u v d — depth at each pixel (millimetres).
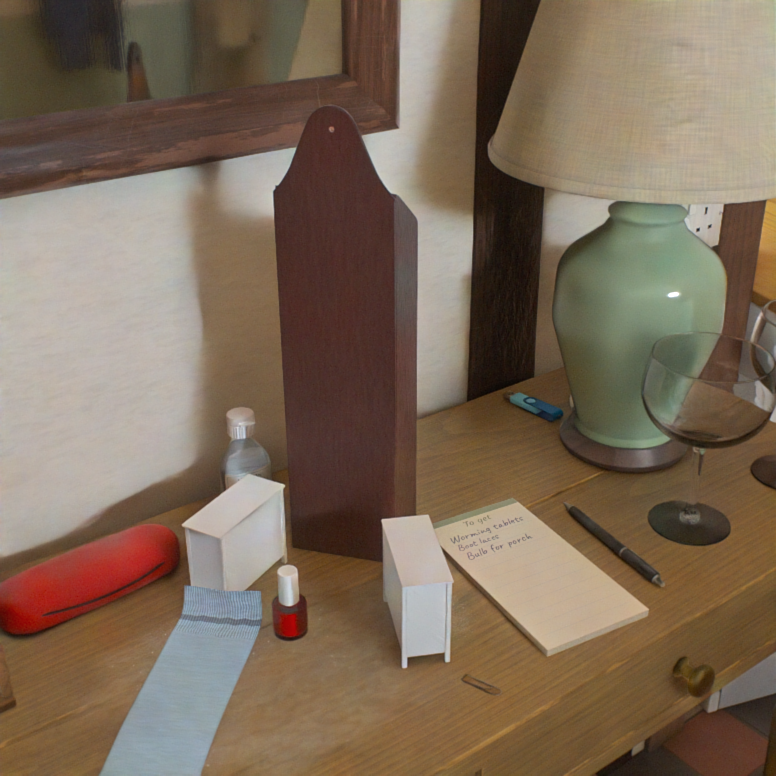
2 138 792
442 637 801
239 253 967
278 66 916
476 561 918
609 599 869
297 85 927
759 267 1672
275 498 890
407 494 940
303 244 815
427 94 1032
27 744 740
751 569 916
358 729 751
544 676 798
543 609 858
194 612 862
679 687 949
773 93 848
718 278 987
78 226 865
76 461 942
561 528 974
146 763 720
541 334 1262
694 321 976
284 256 824
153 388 963
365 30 947
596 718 878
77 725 756
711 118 836
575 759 881
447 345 1173
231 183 936
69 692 786
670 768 1769
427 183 1072
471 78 1058
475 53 1049
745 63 833
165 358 959
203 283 955
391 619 859
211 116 887
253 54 897
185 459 1013
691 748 1808
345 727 752
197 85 877
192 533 846
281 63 916
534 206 1170
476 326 1183
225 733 748
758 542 952
